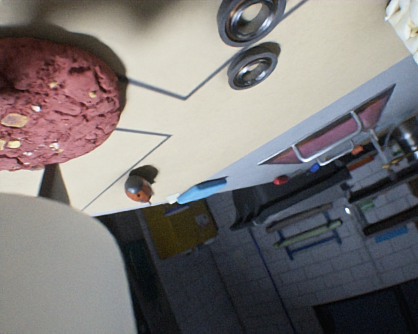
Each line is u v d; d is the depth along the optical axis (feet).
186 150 0.798
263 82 0.572
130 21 0.281
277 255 11.134
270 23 0.356
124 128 0.513
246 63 0.435
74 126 0.362
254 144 1.075
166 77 0.415
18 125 0.302
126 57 0.334
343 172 5.216
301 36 0.449
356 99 1.082
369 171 8.890
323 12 0.400
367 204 7.996
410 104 2.110
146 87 0.418
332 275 9.642
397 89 1.249
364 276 8.878
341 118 1.279
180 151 0.784
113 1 0.246
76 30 0.258
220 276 12.988
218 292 12.238
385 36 0.572
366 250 8.887
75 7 0.232
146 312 8.766
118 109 0.391
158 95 0.455
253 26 0.357
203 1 0.295
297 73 0.595
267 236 11.444
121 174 0.757
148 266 9.786
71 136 0.379
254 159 1.401
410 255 7.907
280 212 4.730
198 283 11.546
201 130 0.695
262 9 0.339
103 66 0.303
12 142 0.322
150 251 10.421
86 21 0.254
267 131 0.969
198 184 1.367
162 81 0.421
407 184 7.742
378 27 0.515
